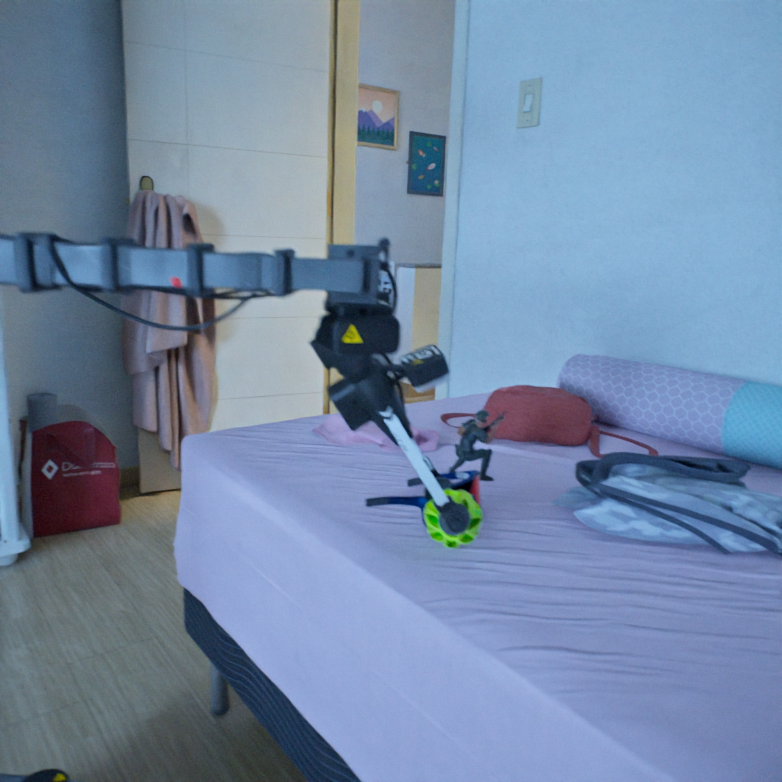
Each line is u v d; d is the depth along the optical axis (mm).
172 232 2307
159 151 2318
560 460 1267
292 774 1248
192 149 2365
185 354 2482
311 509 1002
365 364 768
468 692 708
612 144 1640
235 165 2441
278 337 2641
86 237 2372
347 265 669
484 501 1057
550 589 795
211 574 1243
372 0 4806
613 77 1621
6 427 1879
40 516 2131
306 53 2475
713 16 1425
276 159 2502
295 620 998
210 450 1260
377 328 709
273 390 2675
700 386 1348
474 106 1984
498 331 1993
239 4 2341
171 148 2334
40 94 2212
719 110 1434
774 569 870
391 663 814
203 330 2497
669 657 674
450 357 2163
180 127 2333
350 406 782
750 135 1389
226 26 2336
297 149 2530
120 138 2378
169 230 2311
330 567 904
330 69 2573
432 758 768
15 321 2291
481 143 1976
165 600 1816
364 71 4873
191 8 2276
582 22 1673
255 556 1087
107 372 2499
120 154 2387
